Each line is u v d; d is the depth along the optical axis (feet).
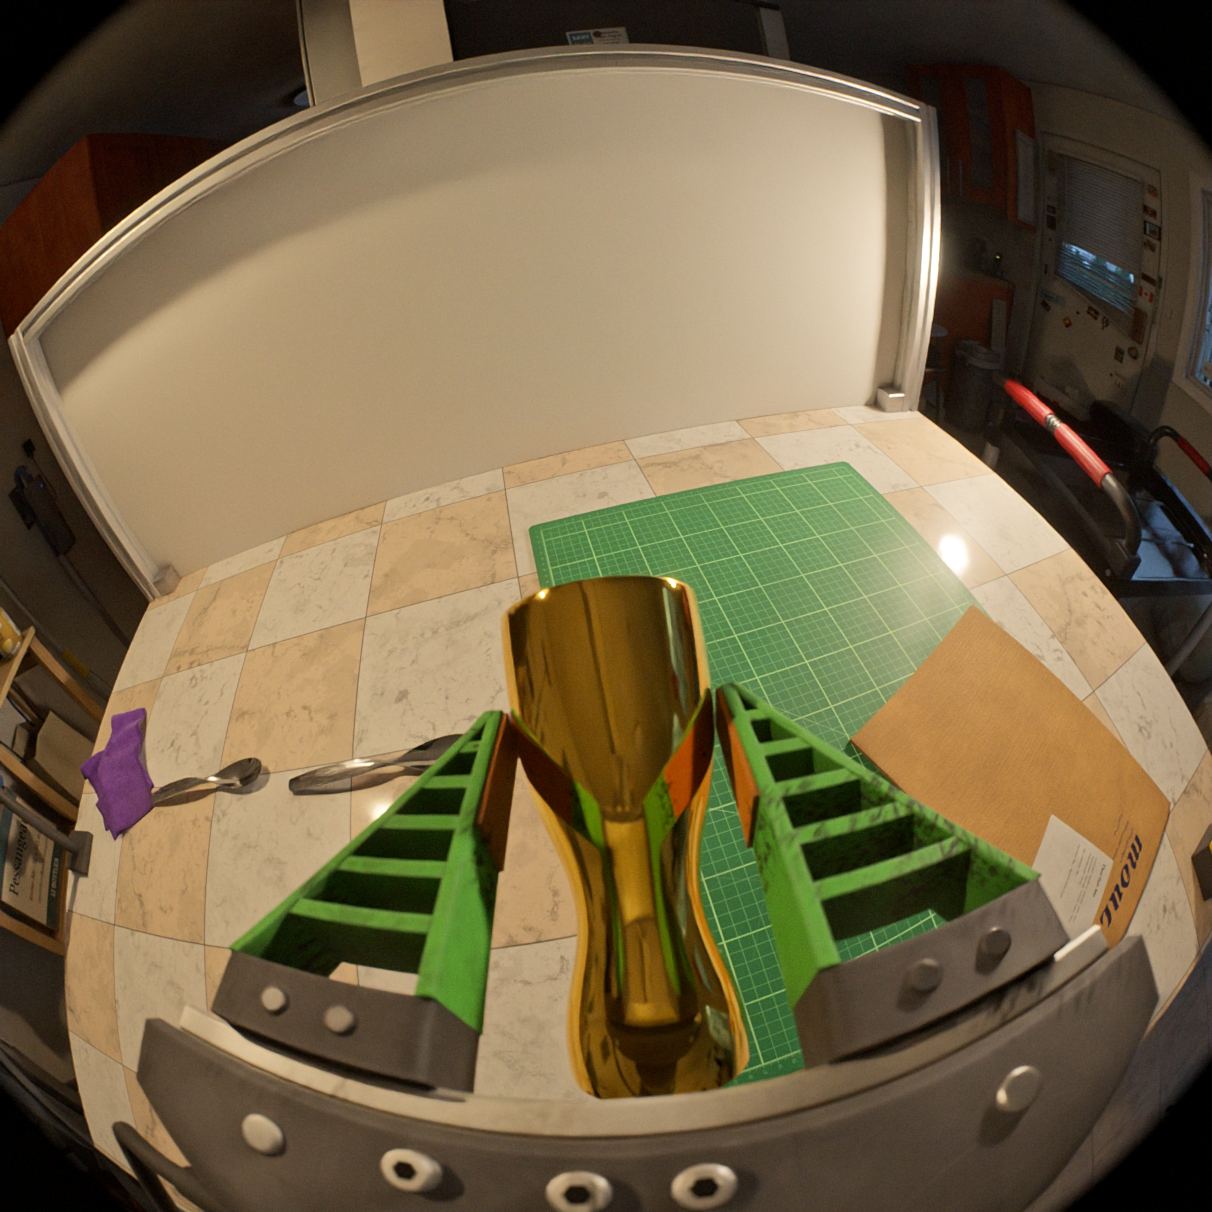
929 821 0.186
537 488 2.176
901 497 1.861
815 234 1.721
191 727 1.473
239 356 1.578
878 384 2.383
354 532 2.166
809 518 1.814
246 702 1.535
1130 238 2.306
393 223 1.415
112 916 0.877
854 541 1.699
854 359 2.249
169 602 2.079
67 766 2.219
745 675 1.383
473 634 1.631
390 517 2.200
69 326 1.016
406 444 2.135
